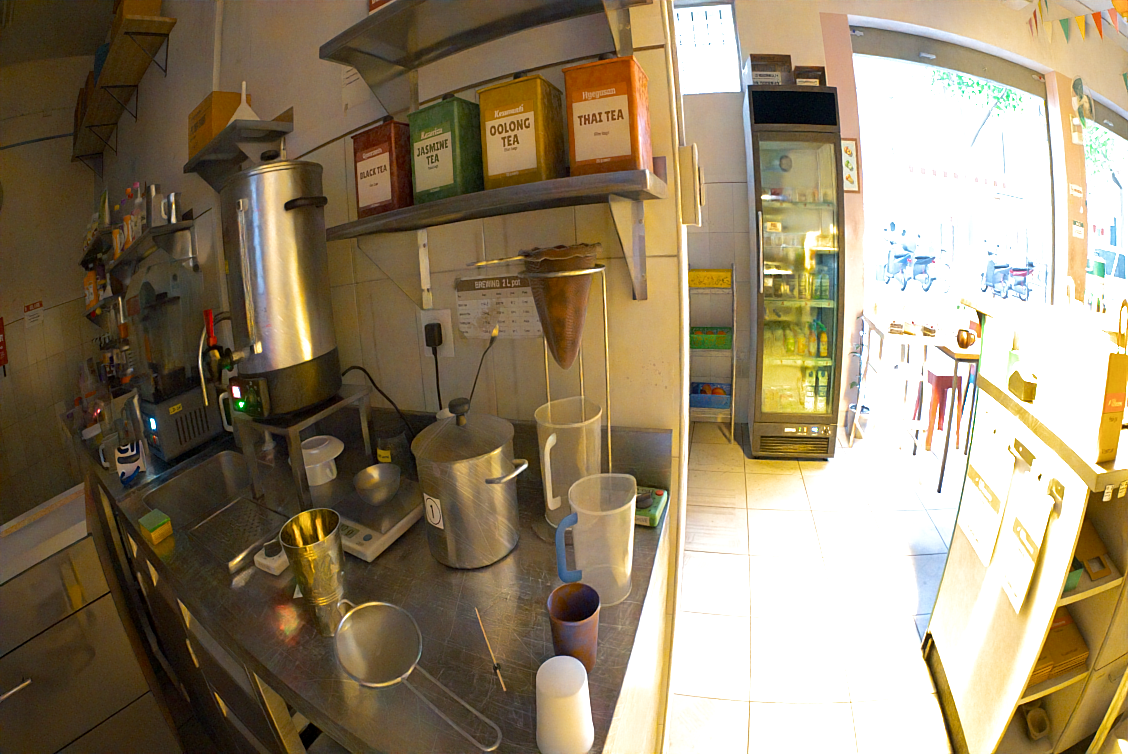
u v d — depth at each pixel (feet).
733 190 10.159
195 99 4.154
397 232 2.869
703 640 5.226
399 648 1.745
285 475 3.342
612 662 1.624
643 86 2.084
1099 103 4.107
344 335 3.643
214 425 4.104
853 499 7.223
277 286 2.500
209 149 3.086
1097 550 1.422
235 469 3.902
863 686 3.831
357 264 3.433
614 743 1.447
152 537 2.263
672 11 2.332
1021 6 4.830
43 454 5.950
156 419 3.402
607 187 1.827
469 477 2.137
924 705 3.196
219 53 3.757
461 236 3.012
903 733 3.059
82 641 1.866
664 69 2.296
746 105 8.366
